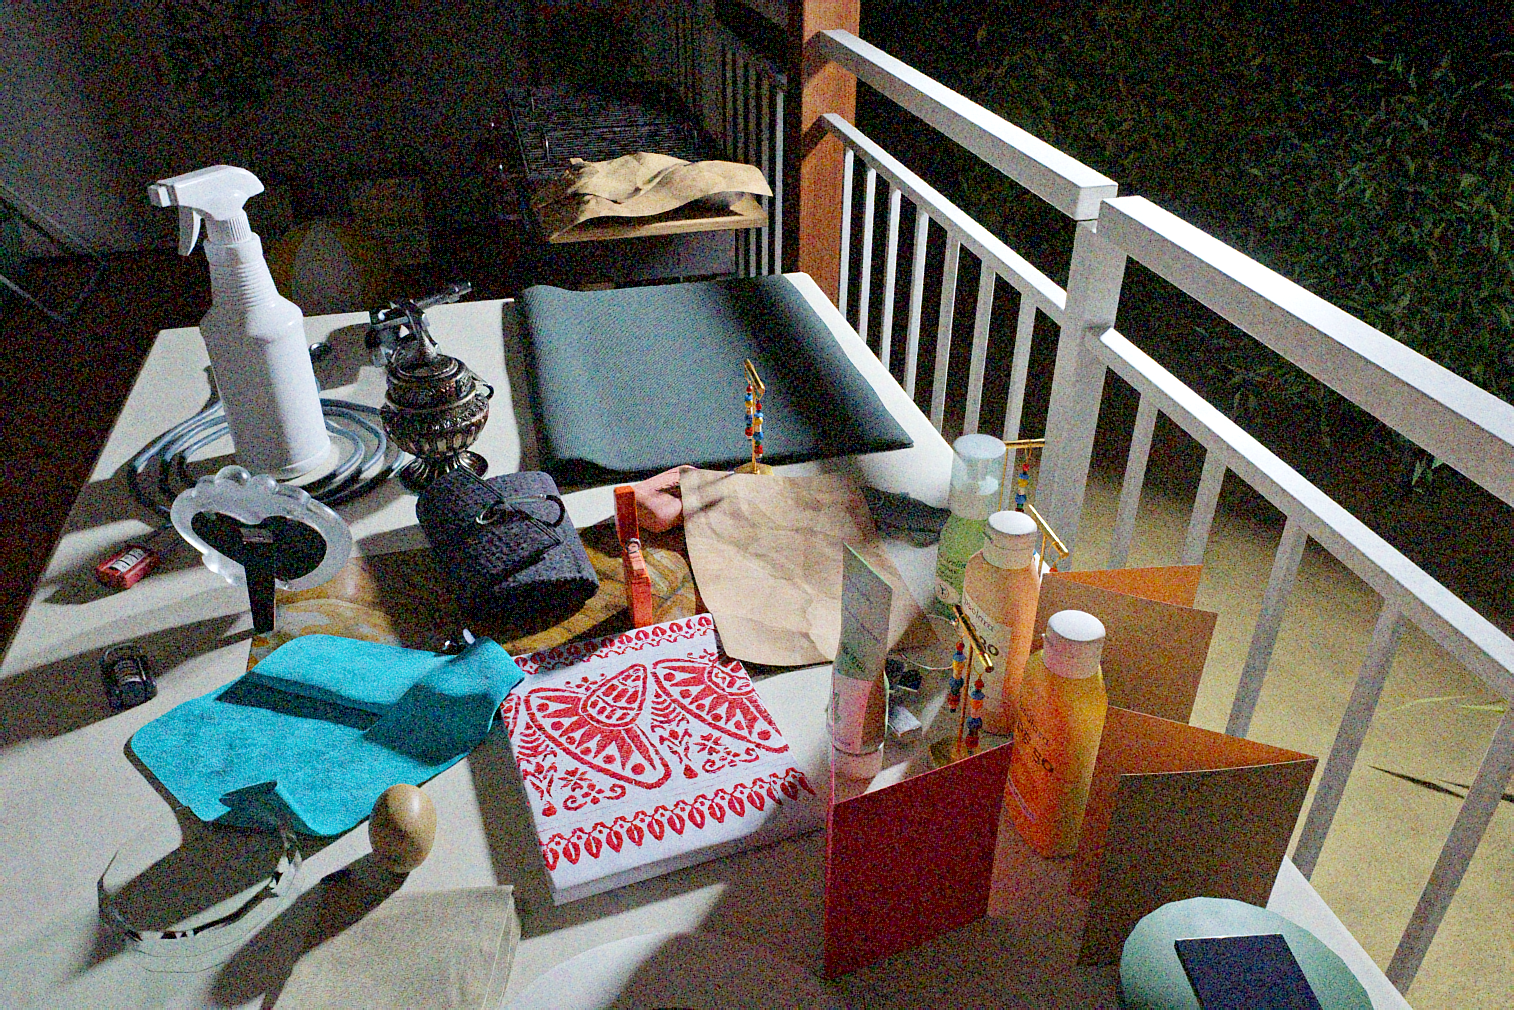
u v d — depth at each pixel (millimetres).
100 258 3629
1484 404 728
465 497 1001
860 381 1274
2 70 3387
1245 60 3354
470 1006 619
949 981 639
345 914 666
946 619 912
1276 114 3060
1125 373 1108
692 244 1832
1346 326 835
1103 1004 627
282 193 3397
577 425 1156
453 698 803
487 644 840
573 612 925
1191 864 607
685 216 1562
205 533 896
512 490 1021
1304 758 582
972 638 707
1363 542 836
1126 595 696
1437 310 2098
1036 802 698
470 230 3938
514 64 3716
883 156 1731
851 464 1133
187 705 825
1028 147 1260
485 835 728
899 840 602
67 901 684
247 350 1026
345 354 1353
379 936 658
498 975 637
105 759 784
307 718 815
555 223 1516
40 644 890
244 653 881
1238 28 3284
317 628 907
